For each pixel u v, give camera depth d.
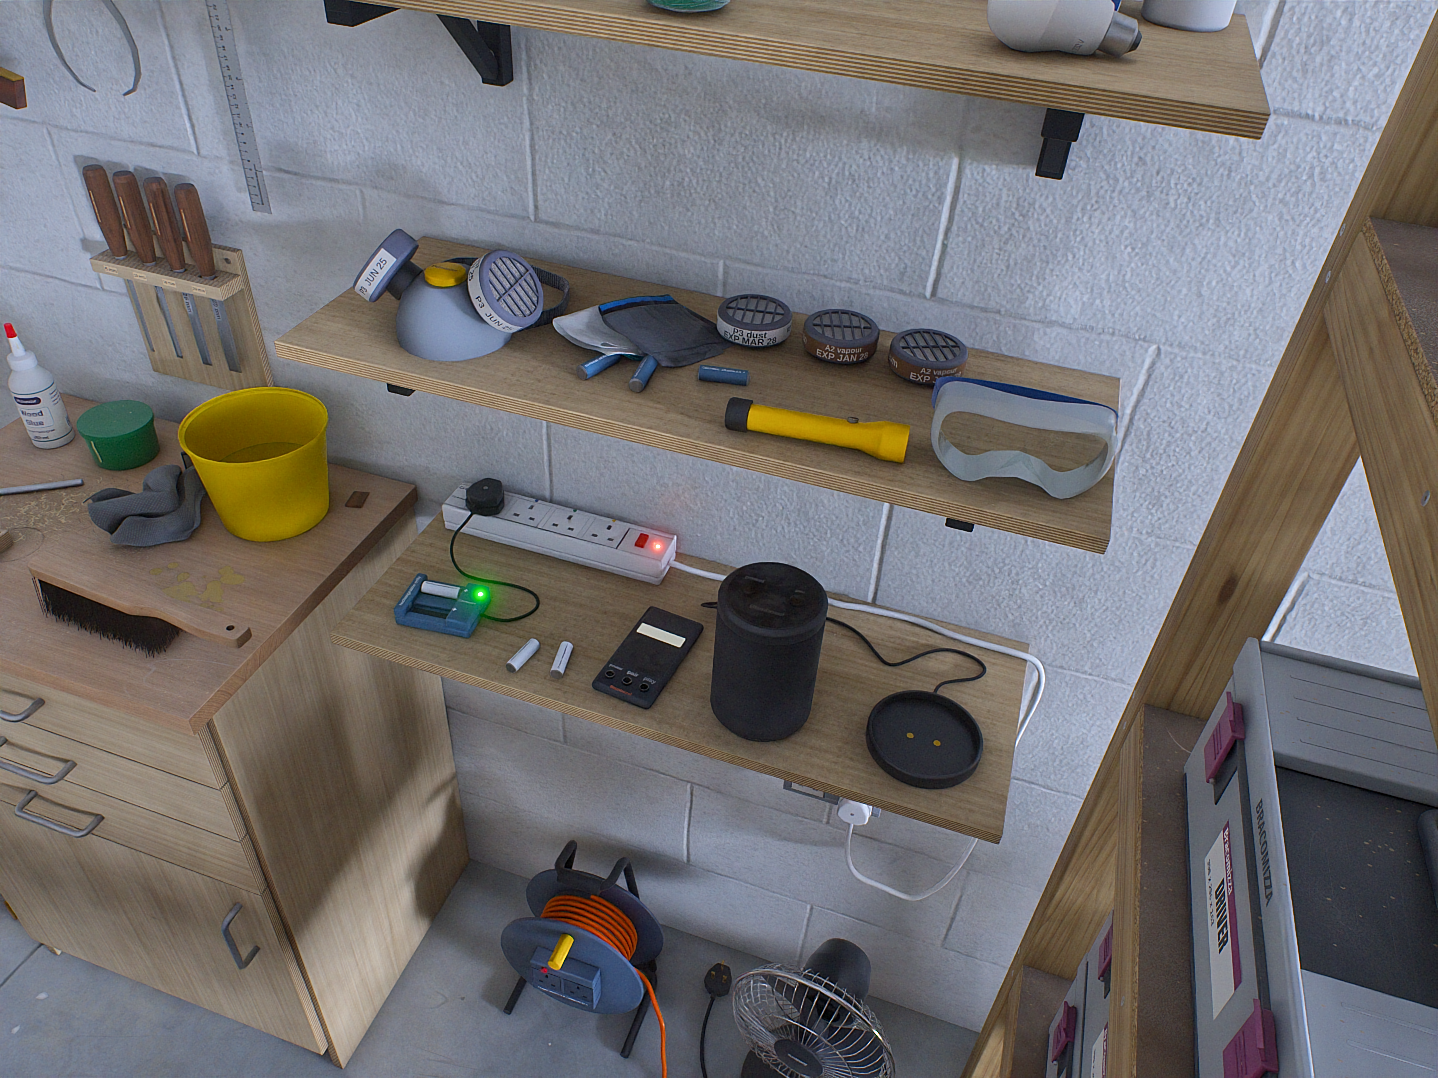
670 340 1.052
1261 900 0.665
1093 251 1.006
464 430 1.404
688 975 1.914
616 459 1.349
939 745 1.164
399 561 1.362
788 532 1.330
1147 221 0.974
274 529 1.363
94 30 1.219
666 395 0.995
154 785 1.307
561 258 1.199
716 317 1.122
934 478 0.914
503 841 1.997
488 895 2.015
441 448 1.437
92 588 1.189
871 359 1.071
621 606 1.320
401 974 1.885
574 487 1.401
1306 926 0.648
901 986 1.855
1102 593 1.233
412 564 1.359
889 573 1.317
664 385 1.009
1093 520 0.880
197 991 1.700
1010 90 0.687
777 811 1.673
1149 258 0.993
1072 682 1.326
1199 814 0.834
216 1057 1.756
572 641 1.268
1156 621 1.232
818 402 1.000
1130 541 1.180
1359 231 0.694
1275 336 0.999
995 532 1.230
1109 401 1.033
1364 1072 0.565
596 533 1.366
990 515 0.885
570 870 1.667
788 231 1.092
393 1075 1.750
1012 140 0.970
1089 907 1.179
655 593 1.342
